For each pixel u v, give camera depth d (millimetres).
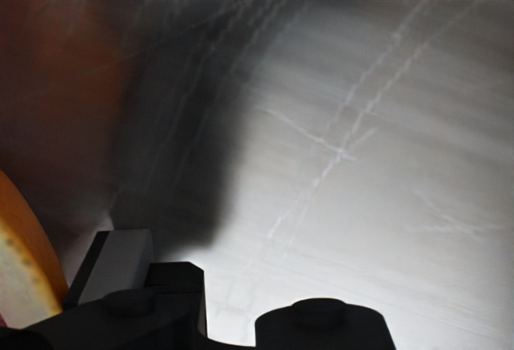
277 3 160
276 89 165
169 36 163
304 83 165
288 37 162
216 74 165
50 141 170
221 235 175
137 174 171
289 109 166
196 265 163
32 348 106
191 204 173
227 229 174
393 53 162
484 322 179
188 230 175
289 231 174
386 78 164
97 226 175
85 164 171
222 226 174
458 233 173
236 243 175
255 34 162
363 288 178
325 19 161
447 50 162
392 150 168
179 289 153
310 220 173
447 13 160
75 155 171
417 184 170
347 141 168
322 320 118
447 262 175
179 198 173
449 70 163
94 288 140
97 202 173
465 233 173
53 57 164
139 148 170
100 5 161
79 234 176
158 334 121
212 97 166
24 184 173
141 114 167
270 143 168
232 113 167
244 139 168
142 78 165
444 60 162
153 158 170
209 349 130
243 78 165
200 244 176
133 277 143
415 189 171
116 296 127
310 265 176
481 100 165
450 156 168
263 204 173
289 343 114
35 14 162
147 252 163
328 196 172
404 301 178
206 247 176
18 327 144
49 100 167
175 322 123
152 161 170
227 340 182
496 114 165
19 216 142
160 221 174
